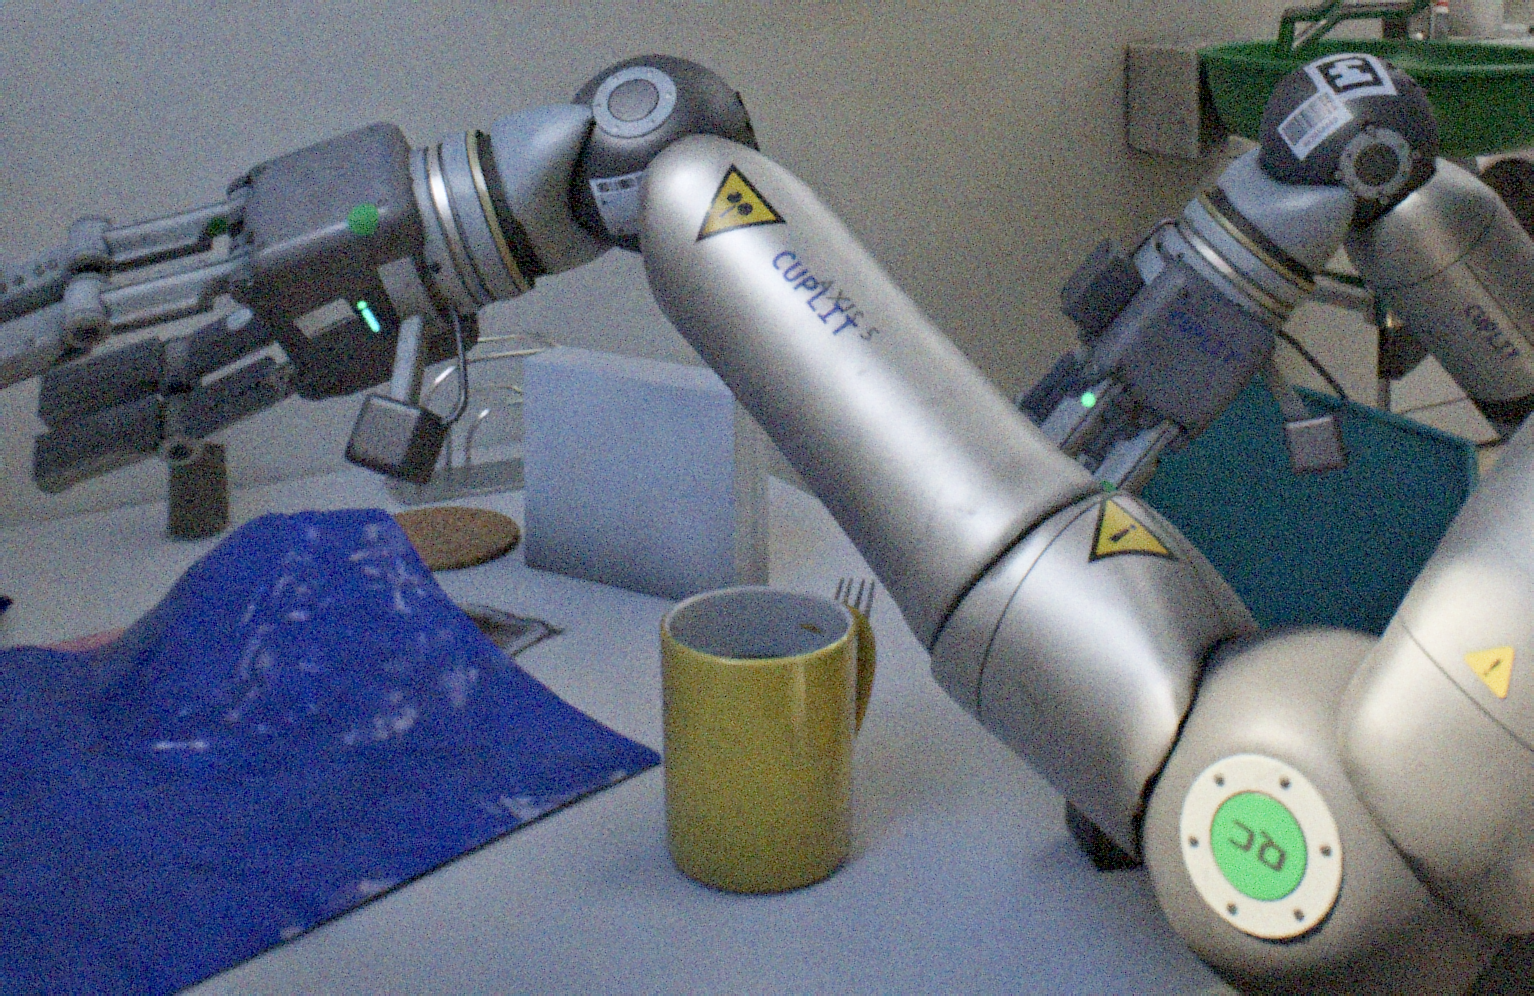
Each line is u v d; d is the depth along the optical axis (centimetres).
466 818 73.9
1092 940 66.6
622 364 102.9
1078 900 69.3
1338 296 146.9
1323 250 74.9
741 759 69.0
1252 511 119.8
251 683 83.3
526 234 63.1
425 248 62.0
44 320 60.5
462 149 63.5
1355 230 77.0
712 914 68.4
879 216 146.6
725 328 58.1
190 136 117.2
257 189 63.0
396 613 87.7
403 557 91.0
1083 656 47.8
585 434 102.2
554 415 103.3
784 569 104.3
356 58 122.9
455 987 63.8
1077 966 65.0
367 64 123.3
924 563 51.7
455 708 84.0
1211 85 144.9
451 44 126.5
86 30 113.5
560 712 84.7
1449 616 42.7
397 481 119.4
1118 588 48.6
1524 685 41.2
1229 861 43.8
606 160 62.3
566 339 132.1
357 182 62.1
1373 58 76.3
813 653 69.5
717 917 68.2
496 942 66.6
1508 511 42.9
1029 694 48.6
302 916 67.4
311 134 121.4
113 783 76.1
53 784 75.5
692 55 136.8
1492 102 130.5
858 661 78.1
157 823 73.8
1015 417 54.7
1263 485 119.4
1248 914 43.3
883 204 146.7
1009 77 153.2
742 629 76.3
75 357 60.8
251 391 64.8
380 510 92.8
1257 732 44.5
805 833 69.7
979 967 64.9
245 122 119.1
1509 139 132.4
